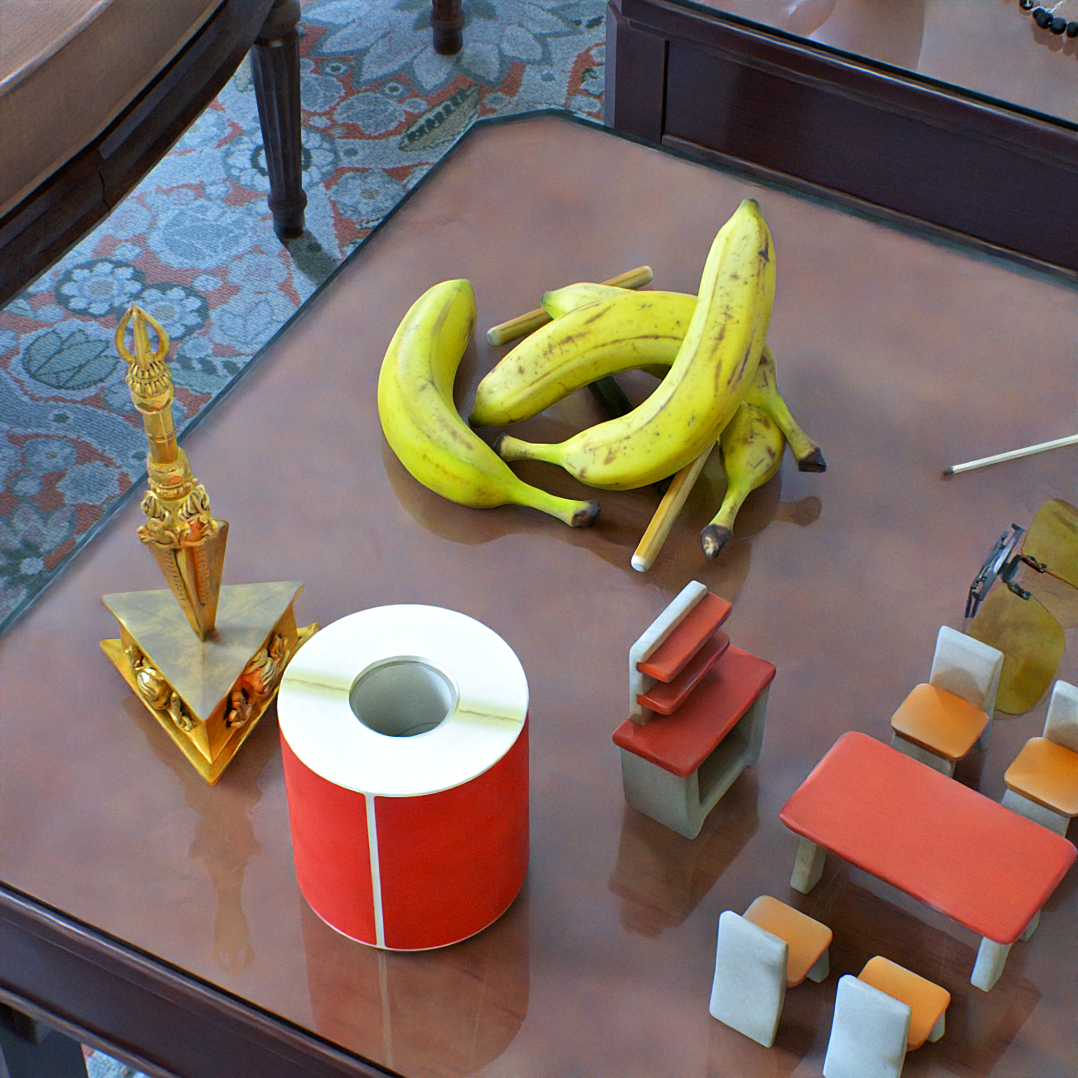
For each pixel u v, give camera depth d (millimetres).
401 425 1238
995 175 1519
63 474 1882
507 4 2303
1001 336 1337
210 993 1054
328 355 1325
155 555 1106
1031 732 1151
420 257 1380
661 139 1631
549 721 1154
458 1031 1040
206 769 1123
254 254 2058
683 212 1408
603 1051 1034
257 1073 1104
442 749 1001
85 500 1864
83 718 1155
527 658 1180
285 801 1122
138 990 1109
